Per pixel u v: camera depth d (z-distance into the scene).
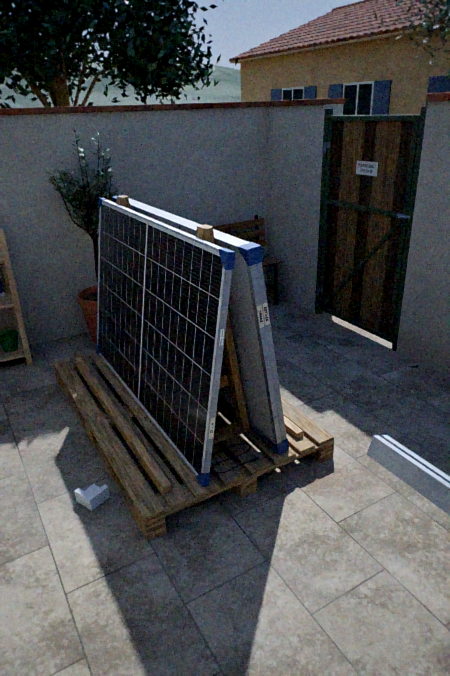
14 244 3.899
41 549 2.251
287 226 4.766
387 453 0.902
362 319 4.195
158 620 1.921
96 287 4.314
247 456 2.587
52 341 4.299
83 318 4.403
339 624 1.884
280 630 1.869
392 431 2.978
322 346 4.052
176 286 2.441
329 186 4.154
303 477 2.633
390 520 2.344
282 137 4.515
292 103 4.253
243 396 2.693
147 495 2.348
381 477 2.615
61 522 2.395
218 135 4.448
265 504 2.463
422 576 2.063
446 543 2.213
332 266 4.366
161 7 5.159
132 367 3.094
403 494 2.497
